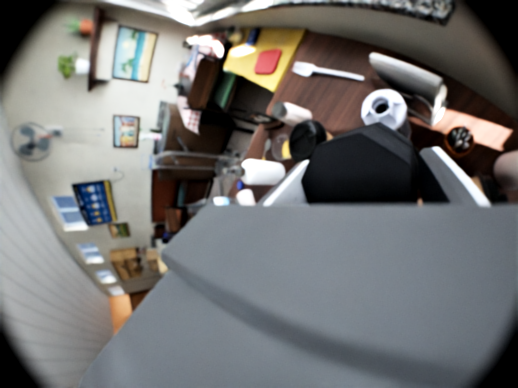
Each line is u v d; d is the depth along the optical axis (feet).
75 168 5.231
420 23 0.481
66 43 2.350
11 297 2.165
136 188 7.865
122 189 7.410
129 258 10.195
